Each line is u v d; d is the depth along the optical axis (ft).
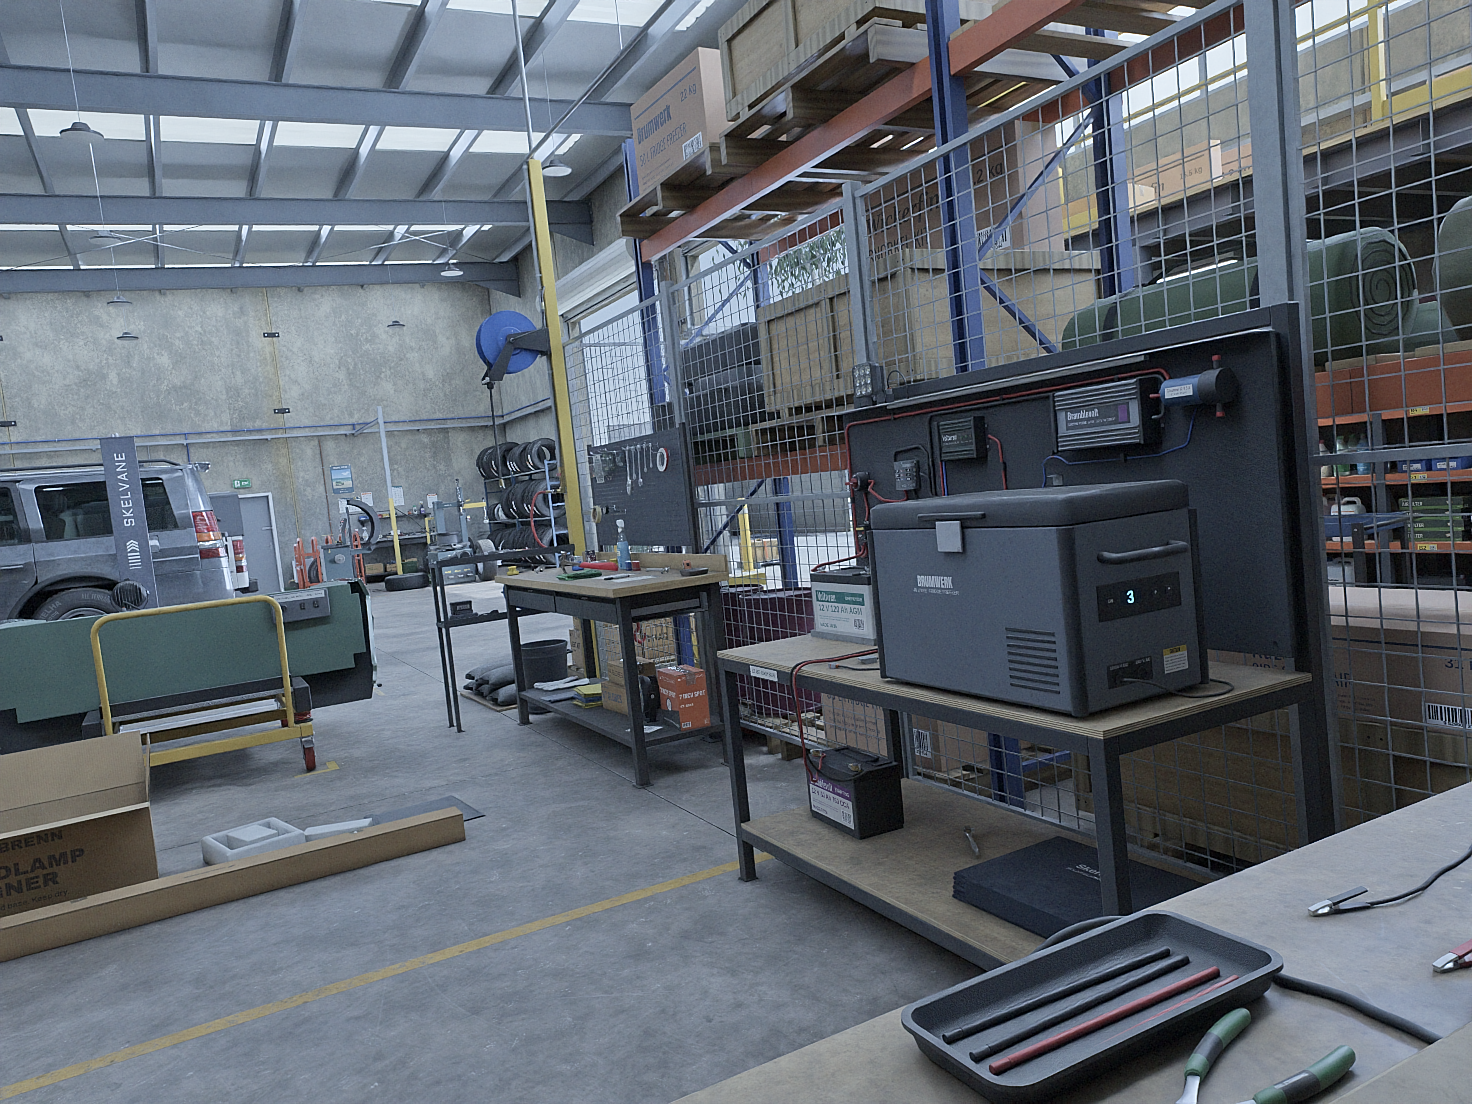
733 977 9.050
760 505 85.128
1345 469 20.920
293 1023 9.107
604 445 19.309
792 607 16.673
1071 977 2.560
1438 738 8.042
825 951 9.358
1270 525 7.409
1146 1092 2.118
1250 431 7.455
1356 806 8.730
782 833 10.671
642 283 19.537
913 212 15.064
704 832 12.889
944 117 12.086
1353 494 22.749
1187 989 2.467
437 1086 7.857
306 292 71.262
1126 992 2.478
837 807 10.550
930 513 7.799
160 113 36.138
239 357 69.357
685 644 18.154
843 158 16.171
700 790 14.685
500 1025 8.658
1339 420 20.743
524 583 18.544
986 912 8.349
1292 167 7.710
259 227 57.725
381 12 34.765
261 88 37.547
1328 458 7.723
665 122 17.487
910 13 12.347
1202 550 7.915
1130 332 10.227
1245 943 2.519
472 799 15.461
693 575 15.550
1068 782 13.399
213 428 68.666
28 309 63.988
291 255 64.103
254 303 69.762
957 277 12.204
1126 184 13.098
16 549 28.442
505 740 19.133
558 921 10.641
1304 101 22.704
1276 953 2.458
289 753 20.010
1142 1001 2.399
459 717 20.245
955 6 11.779
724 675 11.025
